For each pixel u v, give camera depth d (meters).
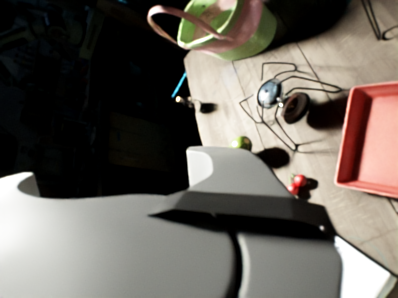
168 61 2.295
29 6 1.824
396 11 0.418
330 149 0.470
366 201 0.406
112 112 1.968
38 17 2.884
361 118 0.427
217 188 0.058
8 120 2.093
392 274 0.361
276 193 0.053
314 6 0.555
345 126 0.425
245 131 0.662
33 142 2.126
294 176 0.522
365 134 0.417
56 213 0.052
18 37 1.445
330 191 0.456
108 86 2.992
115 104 2.912
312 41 0.543
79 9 1.673
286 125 0.561
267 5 0.678
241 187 0.057
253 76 0.674
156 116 2.417
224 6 0.699
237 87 0.719
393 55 0.411
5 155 1.944
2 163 1.903
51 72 2.602
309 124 0.515
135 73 2.810
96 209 0.052
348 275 0.393
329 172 0.464
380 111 0.405
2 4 2.669
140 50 2.848
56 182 1.881
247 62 0.703
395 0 0.422
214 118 0.780
